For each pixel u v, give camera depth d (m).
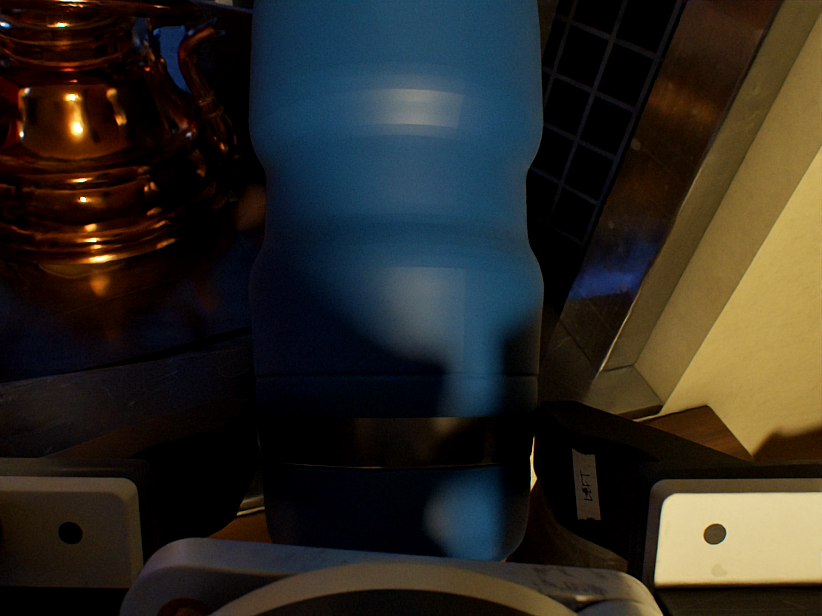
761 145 0.396
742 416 0.568
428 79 0.138
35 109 0.569
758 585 0.086
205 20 0.769
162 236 0.642
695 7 0.384
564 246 0.904
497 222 0.147
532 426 0.152
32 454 0.385
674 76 0.405
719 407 0.538
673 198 0.419
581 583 0.068
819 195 0.391
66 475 0.086
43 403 0.412
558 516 0.142
